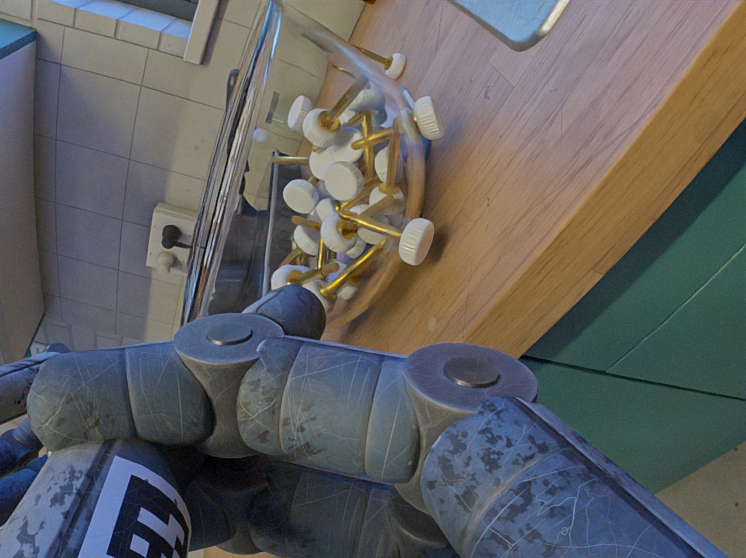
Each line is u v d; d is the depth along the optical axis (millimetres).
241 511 63
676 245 229
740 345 335
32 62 573
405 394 52
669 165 140
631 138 133
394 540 58
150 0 639
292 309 102
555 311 192
